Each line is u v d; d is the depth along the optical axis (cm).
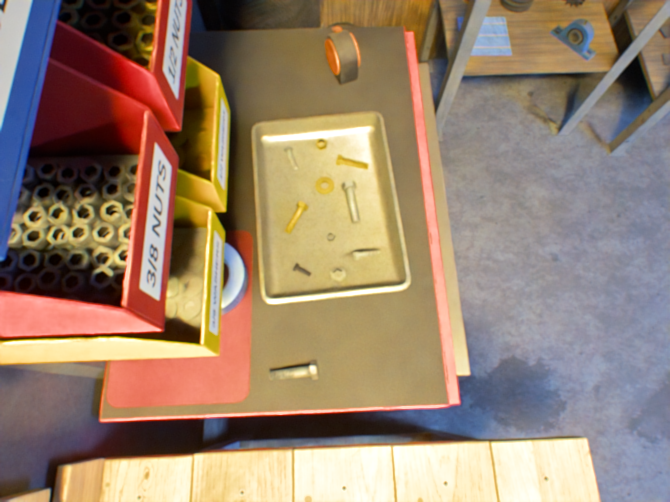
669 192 180.6
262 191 78.1
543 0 161.5
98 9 36.1
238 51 90.7
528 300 165.8
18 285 29.0
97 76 30.4
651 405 153.6
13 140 16.8
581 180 182.4
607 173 183.5
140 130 31.7
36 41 18.3
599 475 146.4
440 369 70.0
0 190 16.0
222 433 142.9
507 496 64.2
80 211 31.1
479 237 174.1
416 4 174.7
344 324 72.3
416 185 80.7
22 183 31.6
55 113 29.5
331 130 83.3
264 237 74.6
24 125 17.4
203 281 45.6
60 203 31.0
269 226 77.2
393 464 65.7
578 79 199.2
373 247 76.4
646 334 161.7
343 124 82.6
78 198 31.0
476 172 183.6
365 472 65.2
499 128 190.7
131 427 82.6
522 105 194.6
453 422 151.7
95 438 70.0
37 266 29.5
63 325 27.9
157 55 31.6
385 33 92.3
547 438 68.4
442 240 83.6
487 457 65.9
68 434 63.0
